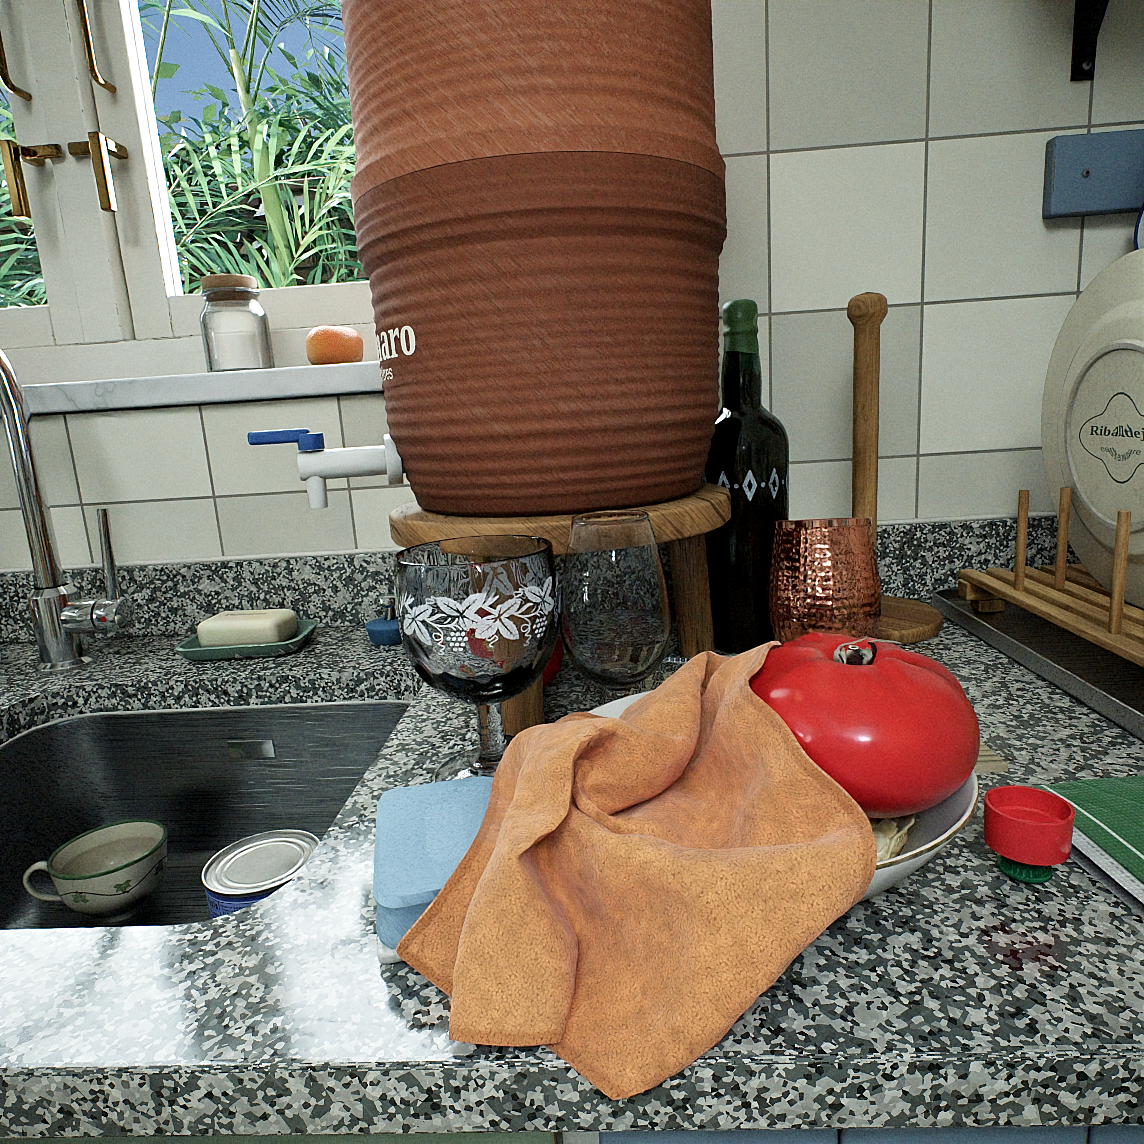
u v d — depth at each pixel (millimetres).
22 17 900
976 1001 284
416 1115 276
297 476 837
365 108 501
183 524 853
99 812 736
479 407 493
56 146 897
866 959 308
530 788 327
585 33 446
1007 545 805
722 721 330
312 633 811
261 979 319
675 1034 263
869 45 728
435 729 561
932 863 367
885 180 751
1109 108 730
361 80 499
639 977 287
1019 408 789
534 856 323
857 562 590
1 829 655
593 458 501
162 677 720
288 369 801
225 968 326
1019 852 336
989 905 335
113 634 870
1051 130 736
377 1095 275
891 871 281
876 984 295
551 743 333
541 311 473
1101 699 508
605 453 502
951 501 811
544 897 297
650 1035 268
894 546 811
